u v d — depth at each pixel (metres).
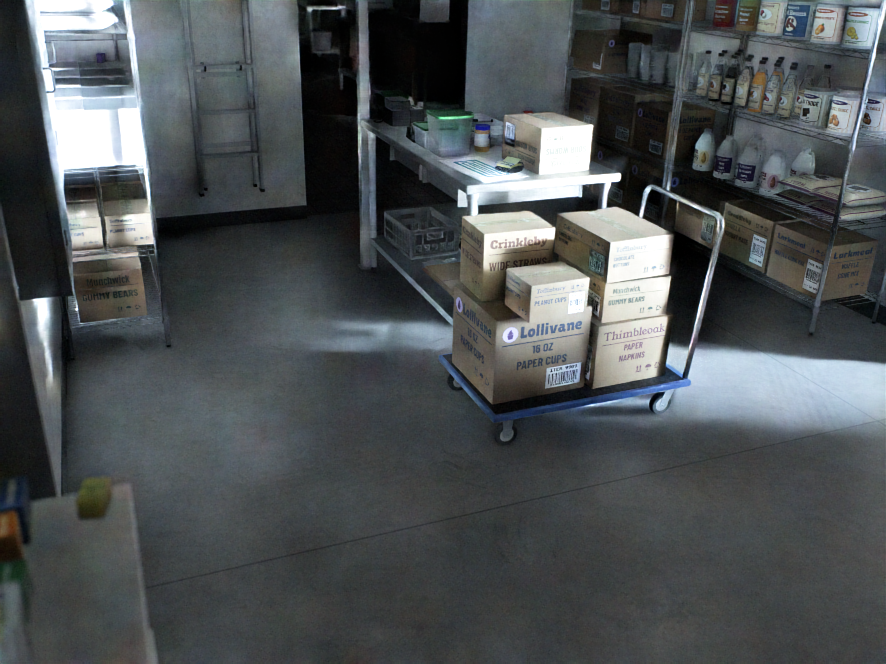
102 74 4.797
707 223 5.189
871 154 4.517
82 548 1.326
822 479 3.237
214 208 5.829
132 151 3.802
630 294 3.409
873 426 3.607
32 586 1.232
